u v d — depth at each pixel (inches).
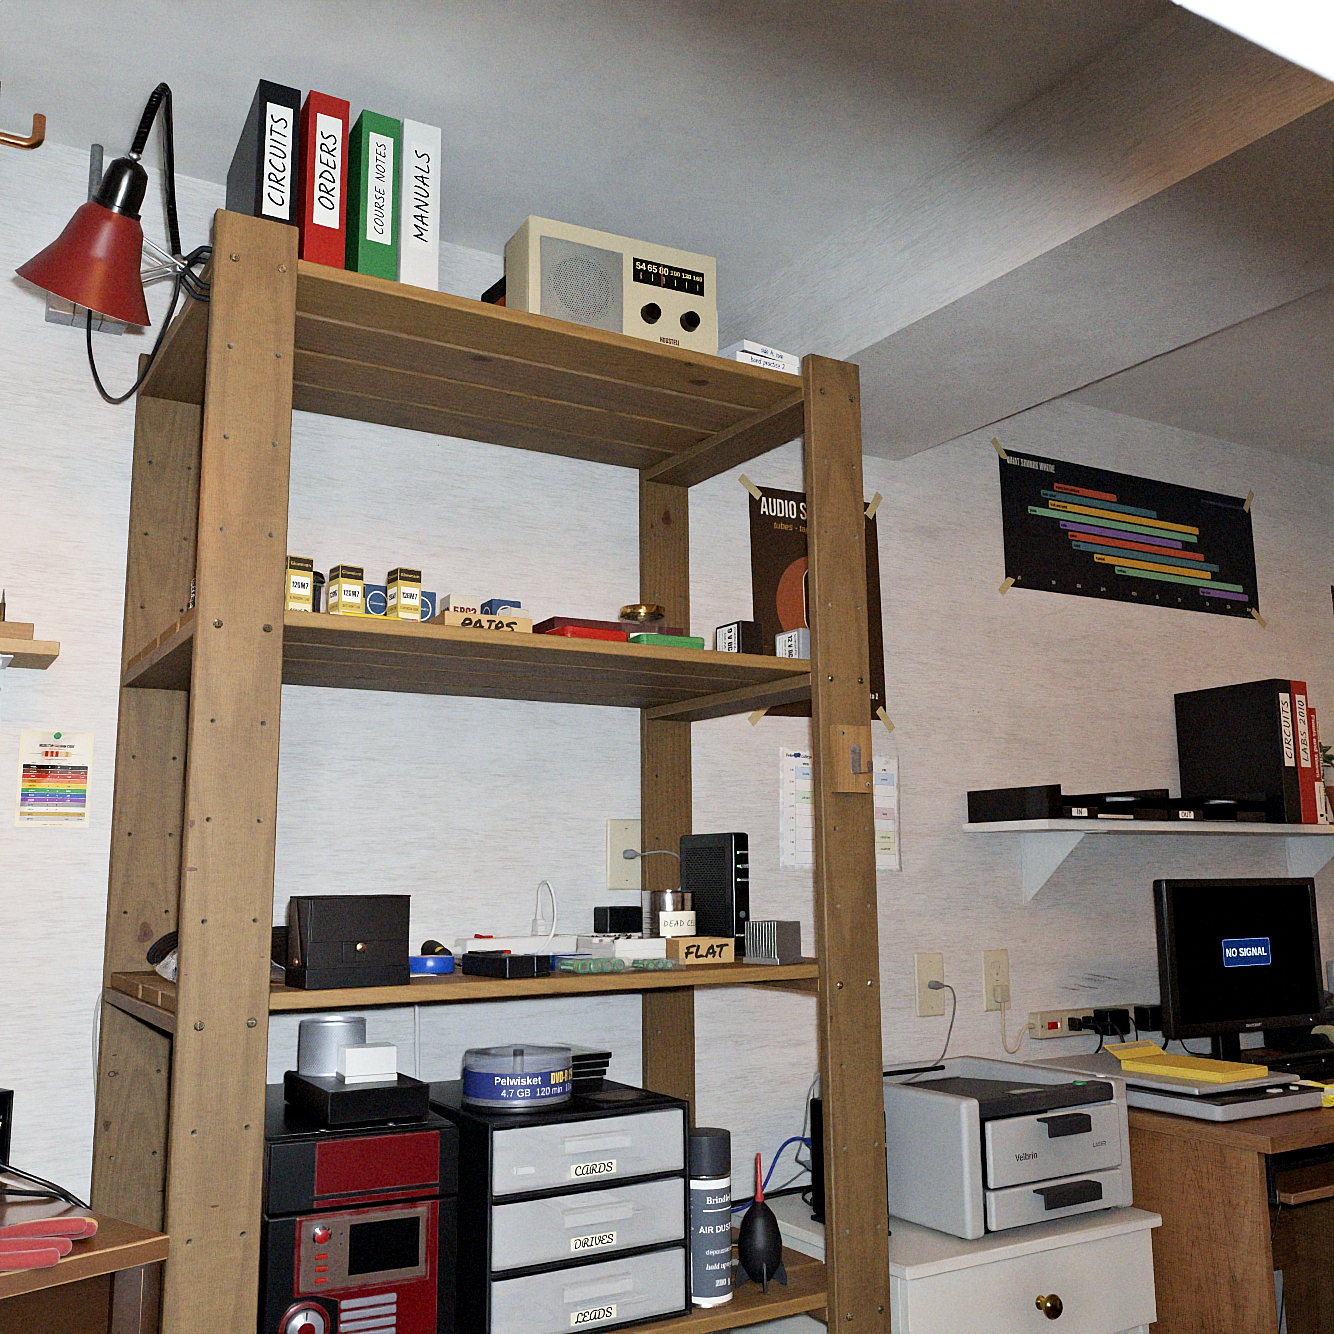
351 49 64.86
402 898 57.76
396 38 64.04
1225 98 59.34
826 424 72.84
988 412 91.72
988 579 105.82
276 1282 52.23
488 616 64.10
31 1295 45.05
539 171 76.23
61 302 70.15
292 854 74.09
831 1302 65.41
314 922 55.53
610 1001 83.09
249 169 66.30
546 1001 80.83
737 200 79.70
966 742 102.07
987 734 103.35
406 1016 76.17
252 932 53.14
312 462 77.91
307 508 77.36
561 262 68.57
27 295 70.95
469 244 84.94
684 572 88.70
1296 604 127.10
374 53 65.19
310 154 65.52
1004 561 107.06
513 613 71.19
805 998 90.86
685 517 89.38
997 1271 73.64
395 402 75.15
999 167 71.47
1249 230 65.98
